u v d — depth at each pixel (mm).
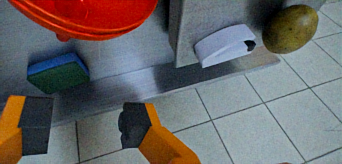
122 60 424
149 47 419
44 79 349
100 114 436
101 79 450
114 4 239
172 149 80
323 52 582
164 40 417
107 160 380
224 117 445
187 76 465
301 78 520
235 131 426
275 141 417
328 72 537
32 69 342
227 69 483
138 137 89
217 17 288
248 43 316
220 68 484
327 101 481
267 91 491
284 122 443
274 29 304
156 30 386
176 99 467
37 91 414
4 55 318
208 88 489
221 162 387
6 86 373
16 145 63
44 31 307
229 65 491
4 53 315
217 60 320
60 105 407
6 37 294
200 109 454
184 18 268
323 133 432
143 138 90
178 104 459
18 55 326
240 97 478
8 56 322
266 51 525
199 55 315
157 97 441
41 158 377
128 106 90
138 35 380
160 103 459
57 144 394
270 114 454
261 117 448
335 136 429
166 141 81
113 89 435
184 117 441
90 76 432
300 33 284
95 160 379
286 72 530
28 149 69
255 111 457
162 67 478
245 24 325
